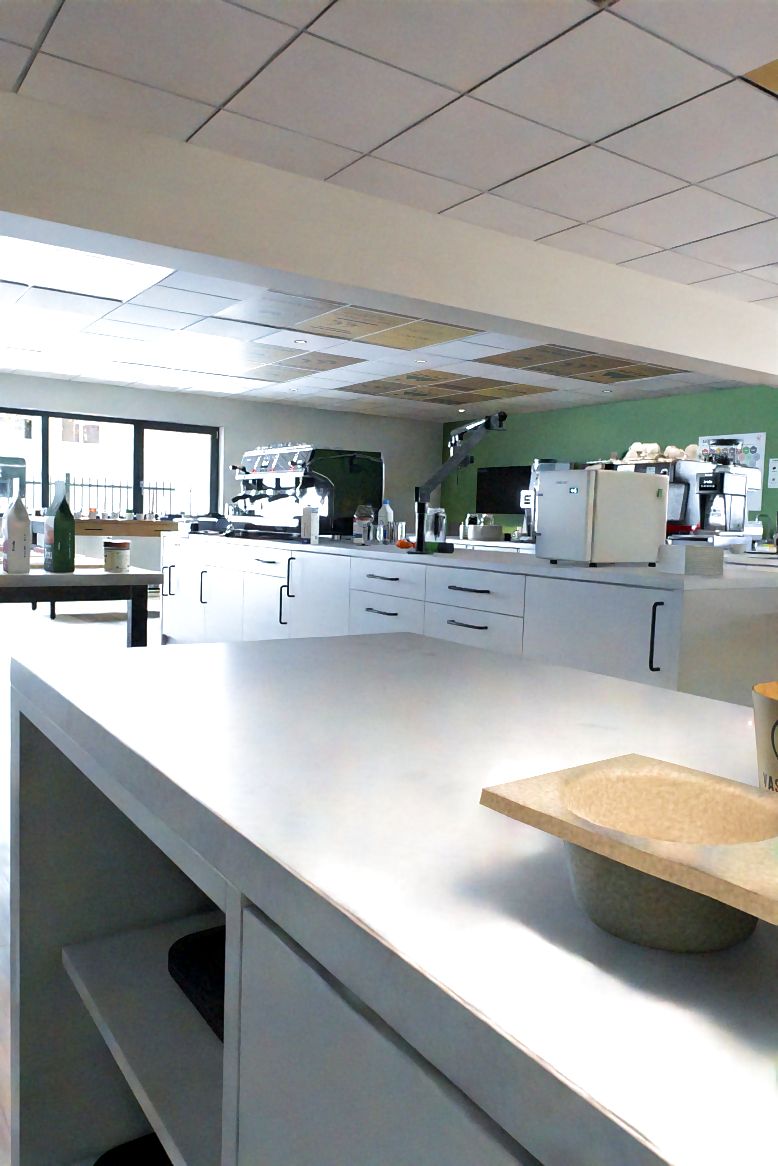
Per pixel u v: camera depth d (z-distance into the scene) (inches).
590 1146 8.99
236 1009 16.50
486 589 128.06
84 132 125.31
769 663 110.14
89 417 399.65
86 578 78.36
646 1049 9.86
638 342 195.46
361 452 200.27
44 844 34.15
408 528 500.17
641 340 195.97
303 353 306.03
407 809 17.74
